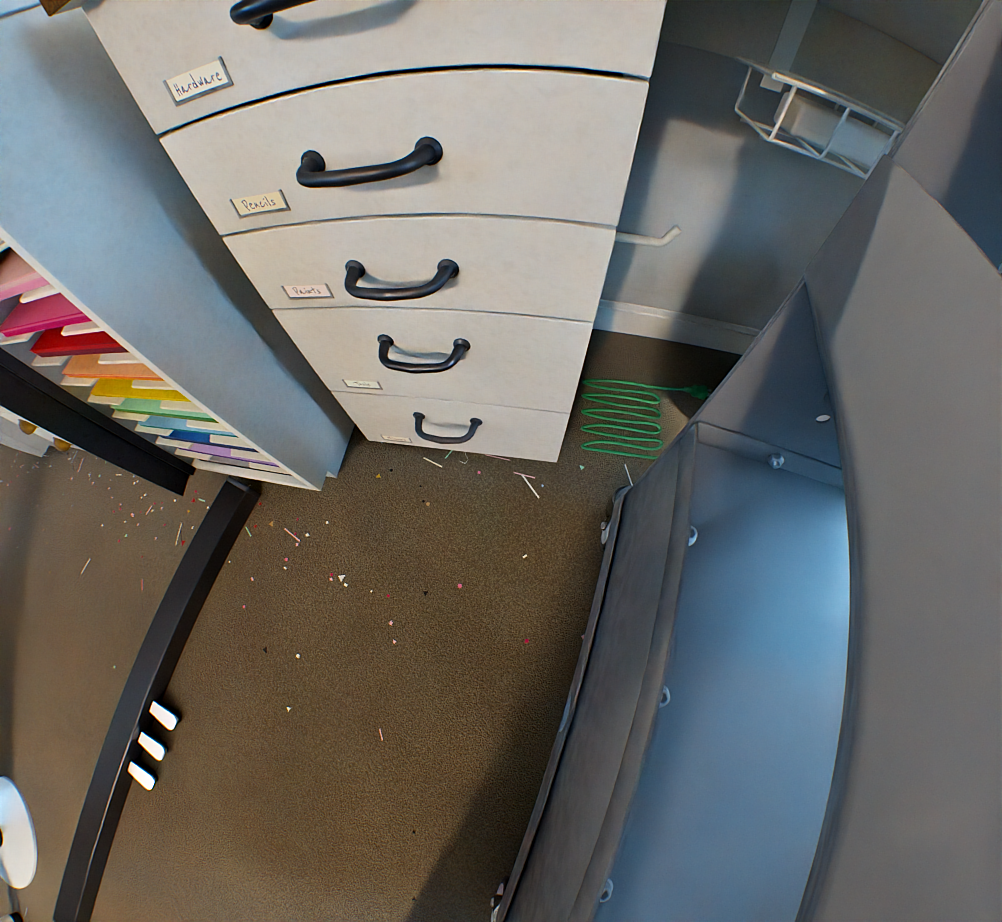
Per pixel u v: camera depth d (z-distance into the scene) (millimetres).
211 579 580
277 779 445
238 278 345
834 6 176
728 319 757
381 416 568
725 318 757
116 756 380
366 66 140
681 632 252
